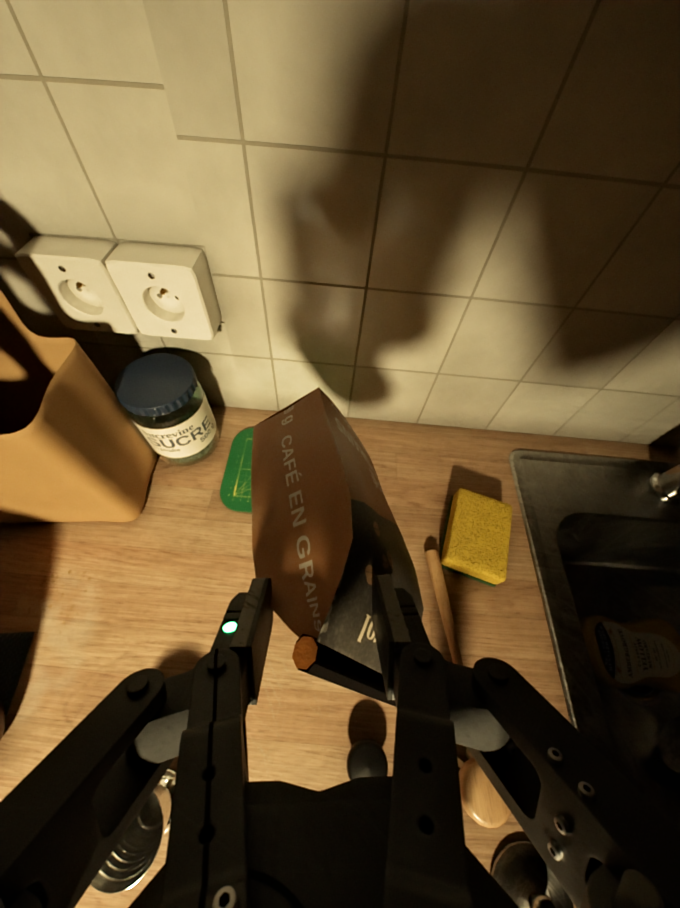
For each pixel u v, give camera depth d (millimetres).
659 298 328
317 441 187
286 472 185
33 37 211
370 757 294
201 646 353
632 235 283
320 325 385
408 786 60
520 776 81
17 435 254
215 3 195
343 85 221
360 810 61
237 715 74
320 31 202
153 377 383
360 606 132
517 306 347
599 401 455
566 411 477
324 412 200
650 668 465
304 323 384
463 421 513
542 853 70
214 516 430
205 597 379
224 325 394
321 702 333
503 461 497
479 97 221
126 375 383
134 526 417
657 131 227
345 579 126
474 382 443
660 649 476
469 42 201
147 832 269
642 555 556
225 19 200
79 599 371
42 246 309
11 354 321
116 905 256
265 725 321
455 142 242
